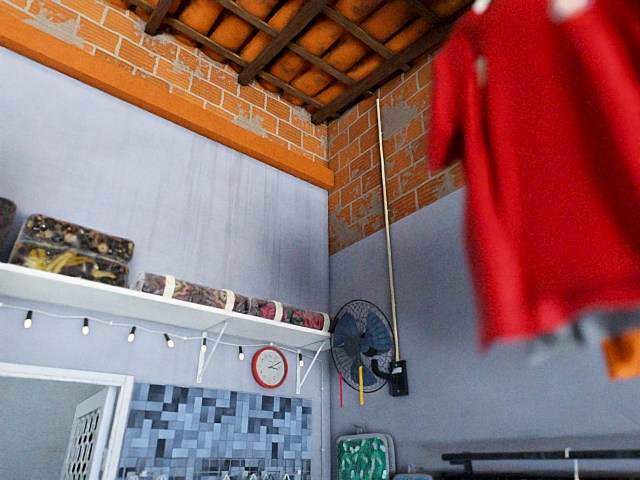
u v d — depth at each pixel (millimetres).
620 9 489
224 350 2205
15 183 1887
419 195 2392
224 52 2770
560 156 501
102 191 2106
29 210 1883
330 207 3031
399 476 1926
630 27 477
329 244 2919
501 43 611
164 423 1911
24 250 1575
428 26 2485
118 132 2267
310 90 3058
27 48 2065
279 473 2135
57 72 2179
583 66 494
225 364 2183
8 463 2526
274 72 2937
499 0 629
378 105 2900
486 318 507
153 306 1839
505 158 560
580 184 473
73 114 2153
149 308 1862
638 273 445
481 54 642
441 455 1746
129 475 1744
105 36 2424
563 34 530
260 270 2513
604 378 1482
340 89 3036
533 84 557
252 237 2560
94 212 2048
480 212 556
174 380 2005
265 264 2550
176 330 2090
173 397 1971
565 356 1594
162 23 2646
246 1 2442
